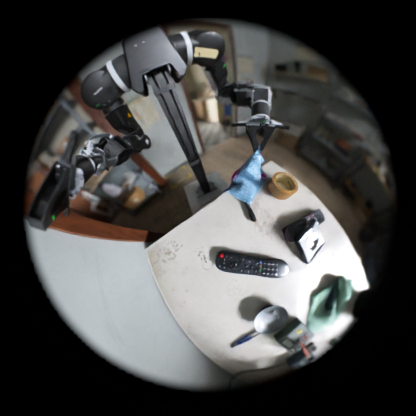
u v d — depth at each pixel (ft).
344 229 1.707
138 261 0.768
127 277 0.527
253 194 0.874
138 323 0.270
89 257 0.312
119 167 2.977
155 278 0.738
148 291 0.603
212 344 0.324
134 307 0.365
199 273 0.710
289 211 0.772
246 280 0.609
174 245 0.873
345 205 2.026
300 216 0.718
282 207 0.809
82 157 0.198
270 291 0.512
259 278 0.591
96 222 0.506
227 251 0.714
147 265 0.843
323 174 3.070
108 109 0.265
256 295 0.527
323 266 0.431
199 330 0.430
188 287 0.663
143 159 3.038
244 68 1.656
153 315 0.427
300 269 0.515
